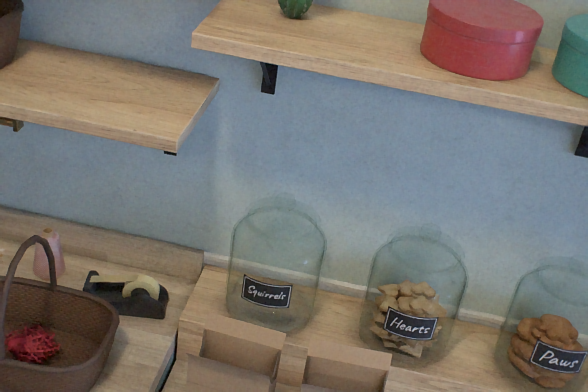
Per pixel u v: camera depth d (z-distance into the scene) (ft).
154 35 4.416
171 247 5.067
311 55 3.516
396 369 4.551
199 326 4.653
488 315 4.965
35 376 4.018
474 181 4.522
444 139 4.422
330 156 4.607
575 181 4.410
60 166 4.988
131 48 4.482
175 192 4.932
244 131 4.624
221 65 4.436
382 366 3.960
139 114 3.944
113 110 3.943
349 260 4.959
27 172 5.059
